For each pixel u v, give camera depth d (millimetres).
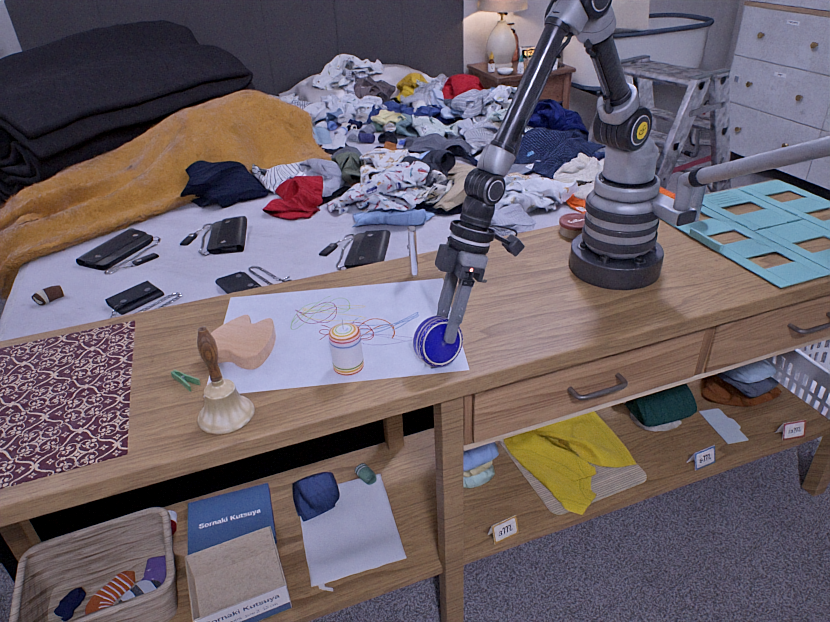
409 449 1537
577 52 3350
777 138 3275
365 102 2775
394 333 1091
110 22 2733
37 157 2020
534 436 1505
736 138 3523
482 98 2471
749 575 1479
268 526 1271
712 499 1668
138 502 1451
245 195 2014
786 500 1656
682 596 1441
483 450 1350
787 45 3108
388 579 1242
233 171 2027
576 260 1214
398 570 1258
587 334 1066
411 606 1446
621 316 1108
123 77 2316
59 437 904
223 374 1013
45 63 2304
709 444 1512
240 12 2887
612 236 1147
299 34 3021
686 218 1079
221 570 1270
